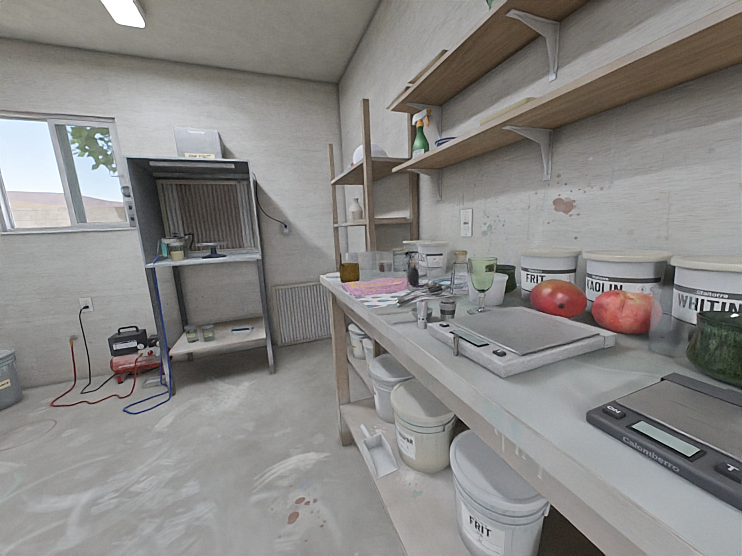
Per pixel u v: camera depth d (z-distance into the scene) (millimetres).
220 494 1233
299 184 2720
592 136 745
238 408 1834
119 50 2083
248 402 1894
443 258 1262
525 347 427
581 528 312
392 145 1802
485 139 905
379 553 981
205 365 2464
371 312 741
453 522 841
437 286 901
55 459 1480
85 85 2081
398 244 1874
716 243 562
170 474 1350
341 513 1125
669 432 264
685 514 208
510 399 352
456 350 472
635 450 267
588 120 750
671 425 267
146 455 1476
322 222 2853
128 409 1882
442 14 1235
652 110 630
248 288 2691
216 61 2270
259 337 2193
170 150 2319
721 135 542
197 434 1613
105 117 2159
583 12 734
